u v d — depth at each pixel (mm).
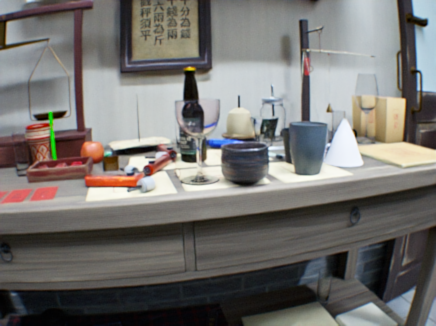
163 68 1086
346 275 1370
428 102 1273
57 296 1172
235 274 1332
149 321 1152
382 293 1413
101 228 566
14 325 1019
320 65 1241
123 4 1008
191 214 600
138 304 1259
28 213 527
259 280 1366
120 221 571
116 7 1024
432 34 1246
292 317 1115
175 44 1093
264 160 635
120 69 1055
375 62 1299
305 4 1178
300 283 1424
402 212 765
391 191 706
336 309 1175
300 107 1254
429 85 1279
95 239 594
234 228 656
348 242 736
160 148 956
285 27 1178
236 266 677
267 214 667
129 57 1056
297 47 1205
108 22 1029
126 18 1023
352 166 771
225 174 647
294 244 698
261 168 633
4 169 838
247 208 624
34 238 563
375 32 1273
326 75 1255
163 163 795
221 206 611
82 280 603
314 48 1221
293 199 644
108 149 1079
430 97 1275
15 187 663
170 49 1093
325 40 1226
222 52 1144
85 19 1007
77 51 907
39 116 882
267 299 1286
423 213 789
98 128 1095
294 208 650
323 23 1210
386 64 1315
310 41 1212
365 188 684
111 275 615
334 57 1249
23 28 954
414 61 1194
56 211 540
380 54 1299
